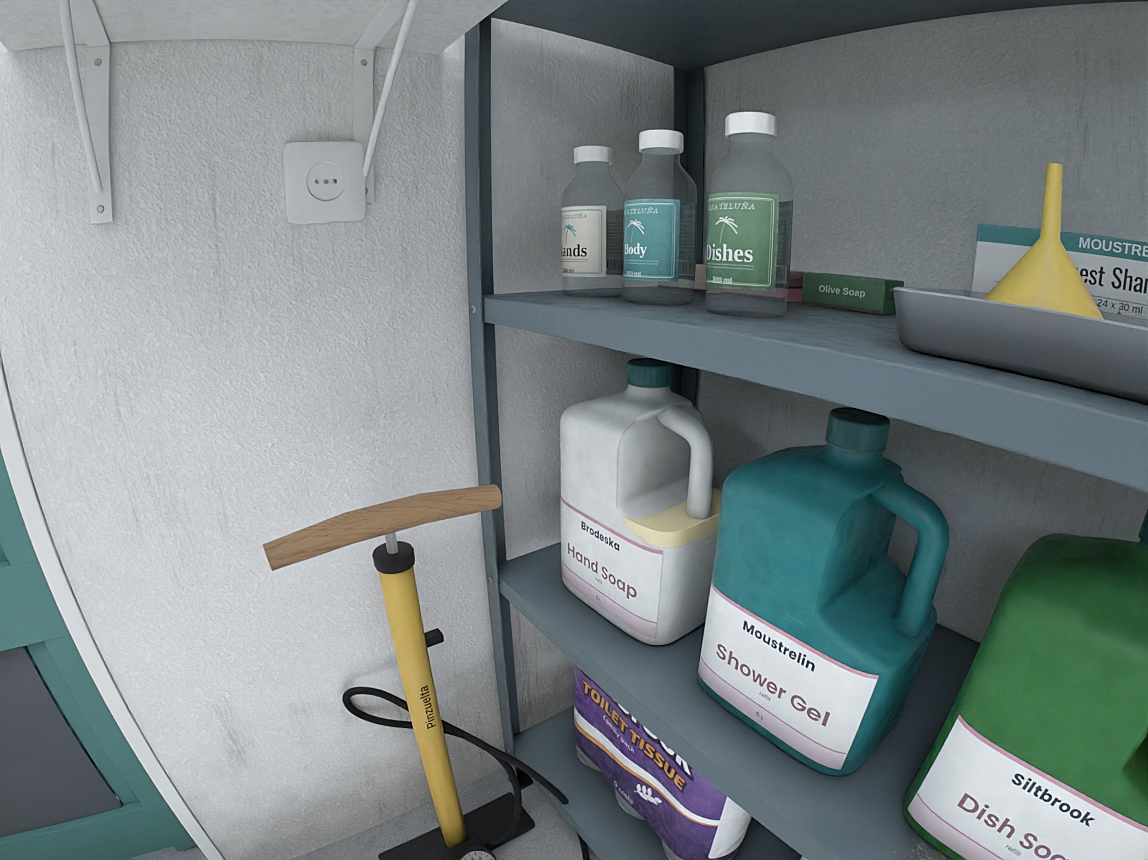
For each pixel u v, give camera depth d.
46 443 0.384
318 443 0.560
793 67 0.566
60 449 0.394
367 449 0.596
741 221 0.367
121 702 0.463
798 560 0.364
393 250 0.556
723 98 0.662
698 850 0.546
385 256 0.553
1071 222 0.370
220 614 0.528
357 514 0.497
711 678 0.462
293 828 0.640
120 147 0.365
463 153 0.571
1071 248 0.298
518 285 0.660
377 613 0.653
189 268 0.436
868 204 0.541
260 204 0.461
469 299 0.590
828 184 0.575
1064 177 0.364
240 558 0.531
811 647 0.363
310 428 0.550
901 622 0.351
